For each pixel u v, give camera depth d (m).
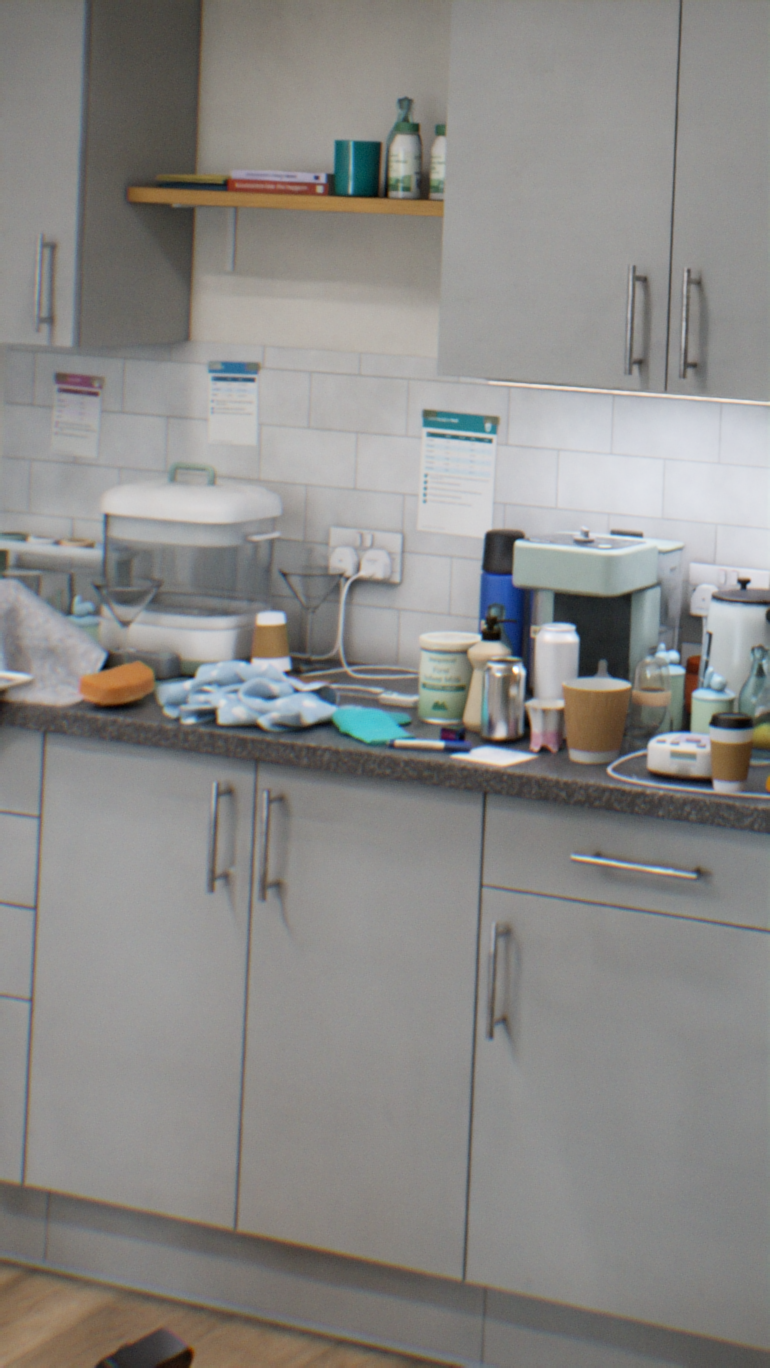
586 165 4.342
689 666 4.510
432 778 4.114
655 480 4.649
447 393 4.813
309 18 4.944
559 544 4.372
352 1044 4.211
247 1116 4.285
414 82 4.855
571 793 4.020
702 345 4.259
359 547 4.872
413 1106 4.167
